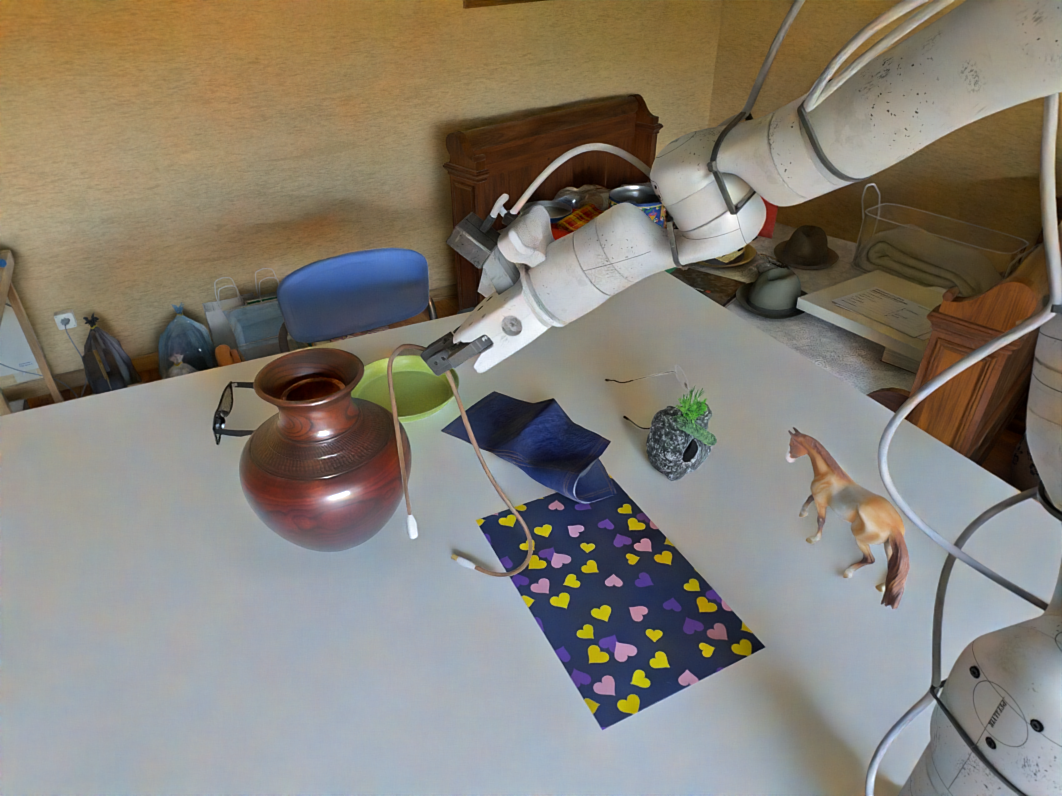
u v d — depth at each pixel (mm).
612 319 1520
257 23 2652
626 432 1170
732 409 1227
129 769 687
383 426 897
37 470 1082
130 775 681
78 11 2364
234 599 870
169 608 857
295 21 2714
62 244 2675
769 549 943
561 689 766
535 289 639
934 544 949
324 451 833
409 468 909
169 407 1232
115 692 759
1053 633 431
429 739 717
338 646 812
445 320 1516
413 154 3212
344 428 850
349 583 893
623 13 3399
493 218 653
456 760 698
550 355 1387
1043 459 397
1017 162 2608
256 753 702
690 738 717
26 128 2446
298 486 812
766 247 2770
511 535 964
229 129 2780
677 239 596
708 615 848
